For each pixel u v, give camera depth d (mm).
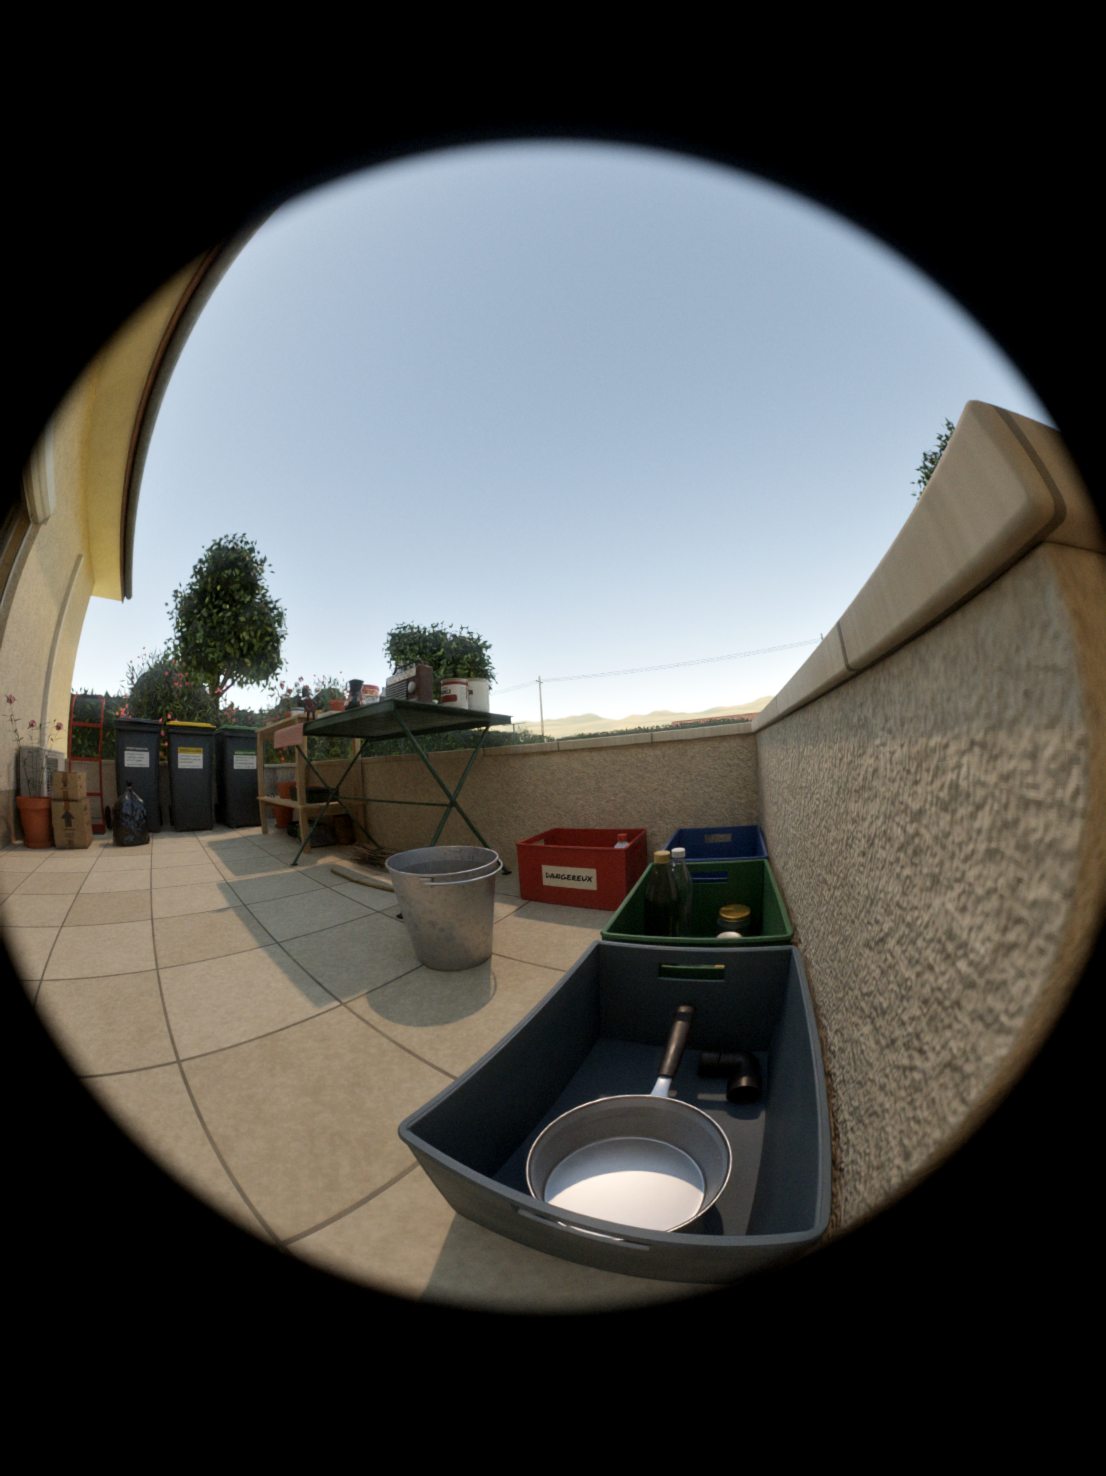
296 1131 160
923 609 89
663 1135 210
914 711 126
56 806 549
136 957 323
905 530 84
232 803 2233
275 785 3113
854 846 222
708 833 1180
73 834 643
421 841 1910
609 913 1035
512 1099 239
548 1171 174
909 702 131
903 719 140
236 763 2311
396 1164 165
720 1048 329
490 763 1700
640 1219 92
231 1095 161
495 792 1678
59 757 813
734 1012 362
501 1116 217
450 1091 183
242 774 2360
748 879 739
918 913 102
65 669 1091
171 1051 162
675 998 408
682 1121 203
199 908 729
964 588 60
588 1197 134
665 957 424
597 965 465
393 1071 348
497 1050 245
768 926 564
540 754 1575
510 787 1639
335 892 1180
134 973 269
